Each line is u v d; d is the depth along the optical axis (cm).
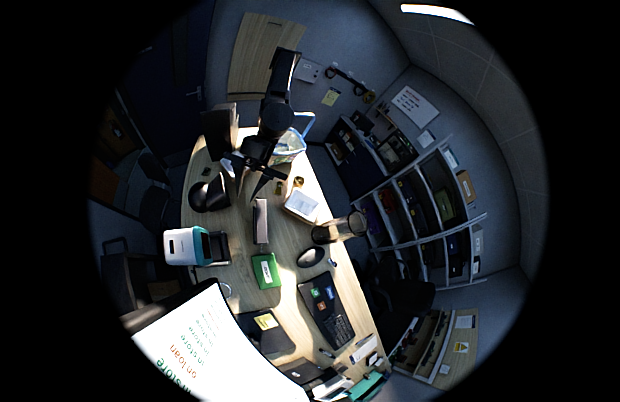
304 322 22.5
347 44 37.3
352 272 39.3
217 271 19.6
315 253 33.5
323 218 44.6
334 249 40.8
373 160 135.8
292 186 44.5
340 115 158.4
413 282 76.3
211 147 25.5
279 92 17.7
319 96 113.4
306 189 46.9
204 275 16.3
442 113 54.9
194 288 5.3
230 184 32.7
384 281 89.8
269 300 22.9
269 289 24.9
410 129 109.1
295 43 31.0
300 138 43.6
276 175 25.2
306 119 147.8
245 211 32.2
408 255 133.0
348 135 174.1
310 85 93.1
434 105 59.1
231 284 20.0
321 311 25.7
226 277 20.3
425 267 86.4
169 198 34.7
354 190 175.9
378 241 164.9
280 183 42.0
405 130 116.6
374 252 153.4
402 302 59.2
